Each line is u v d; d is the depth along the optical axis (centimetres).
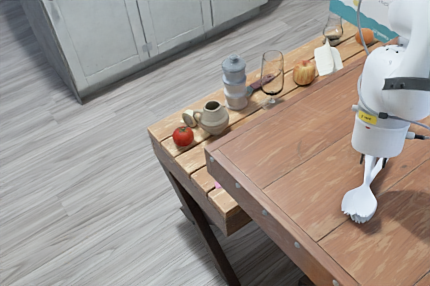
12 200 181.7
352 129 80.0
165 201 173.1
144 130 204.1
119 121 210.5
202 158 122.3
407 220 65.4
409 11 51.1
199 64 237.4
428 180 70.2
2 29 288.7
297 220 67.4
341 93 87.4
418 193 68.6
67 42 195.1
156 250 157.7
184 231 162.2
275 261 149.9
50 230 168.9
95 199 177.5
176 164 124.6
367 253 62.3
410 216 65.8
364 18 155.7
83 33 197.7
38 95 232.1
